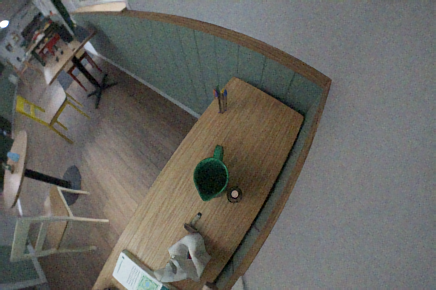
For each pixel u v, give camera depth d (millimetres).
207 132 487
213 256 365
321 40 310
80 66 1179
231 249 371
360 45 216
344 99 224
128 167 1277
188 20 507
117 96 1575
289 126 487
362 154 116
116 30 884
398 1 81
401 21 80
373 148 102
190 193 426
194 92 1025
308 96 486
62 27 799
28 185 1182
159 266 353
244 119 499
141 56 1036
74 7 875
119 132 1405
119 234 1069
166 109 1469
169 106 1479
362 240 68
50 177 923
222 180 432
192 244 345
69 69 1255
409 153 57
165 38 687
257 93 534
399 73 84
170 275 312
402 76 79
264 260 200
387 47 112
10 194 432
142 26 693
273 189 437
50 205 705
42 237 460
